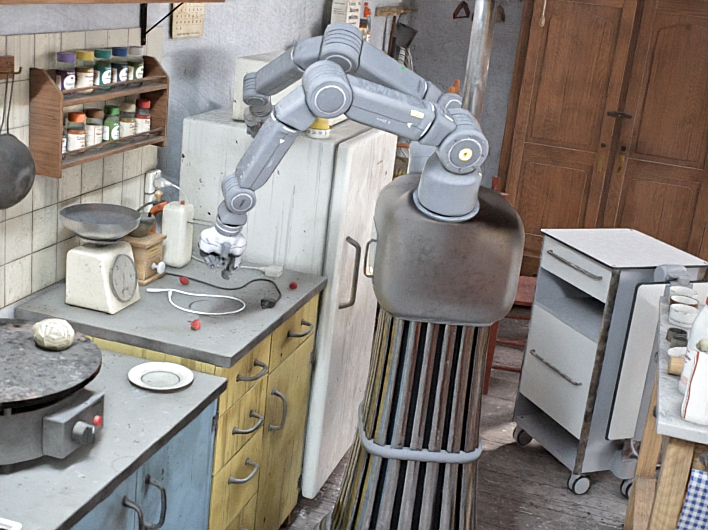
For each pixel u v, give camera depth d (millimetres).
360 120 2069
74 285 2433
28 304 2440
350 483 2563
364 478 2506
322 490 3393
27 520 1641
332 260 2914
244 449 2542
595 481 3669
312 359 2988
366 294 3309
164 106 2797
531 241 5248
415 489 2469
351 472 2602
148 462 1985
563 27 4931
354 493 2516
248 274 2854
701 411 2248
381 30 5147
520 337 5064
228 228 2185
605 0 4838
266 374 2601
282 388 2758
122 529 1926
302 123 2052
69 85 2354
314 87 1995
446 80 5706
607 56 4903
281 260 2964
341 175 2839
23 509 1670
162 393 2157
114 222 2524
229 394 2360
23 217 2376
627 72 4914
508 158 5197
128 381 2196
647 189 5006
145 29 2760
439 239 2239
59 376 1796
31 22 2271
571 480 3544
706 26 4741
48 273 2527
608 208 5084
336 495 3371
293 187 2893
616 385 3324
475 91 2308
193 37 3075
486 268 2276
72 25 2431
